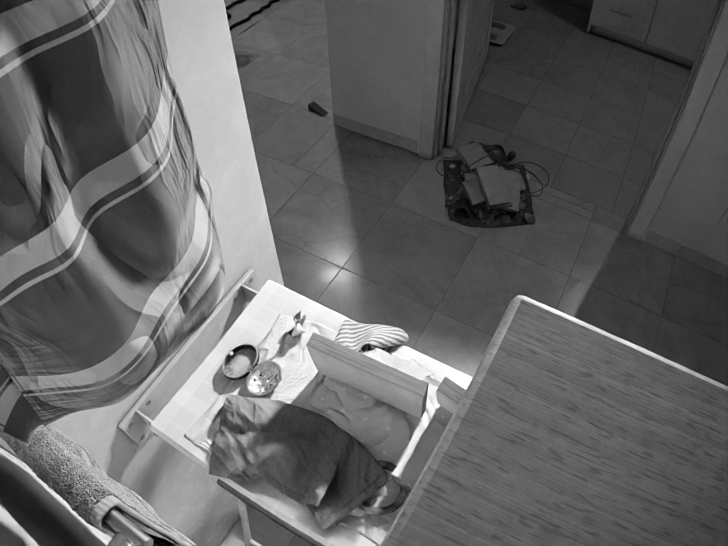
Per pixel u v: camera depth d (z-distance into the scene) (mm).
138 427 871
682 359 1783
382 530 681
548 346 150
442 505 124
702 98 1555
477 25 2343
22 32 172
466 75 2390
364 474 711
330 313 901
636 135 2576
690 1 2679
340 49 2286
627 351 148
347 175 2424
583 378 144
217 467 737
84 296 239
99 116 224
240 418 761
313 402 803
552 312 158
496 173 2198
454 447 134
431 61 2074
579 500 123
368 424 778
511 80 2882
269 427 753
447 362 1833
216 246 354
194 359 955
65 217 217
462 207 2261
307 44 3182
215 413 794
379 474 702
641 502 120
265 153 2541
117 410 819
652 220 2036
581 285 2008
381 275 2072
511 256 2108
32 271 217
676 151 1752
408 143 2485
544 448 132
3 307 216
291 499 712
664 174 1847
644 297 1961
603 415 136
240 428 756
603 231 2175
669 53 3049
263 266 1073
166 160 271
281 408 776
